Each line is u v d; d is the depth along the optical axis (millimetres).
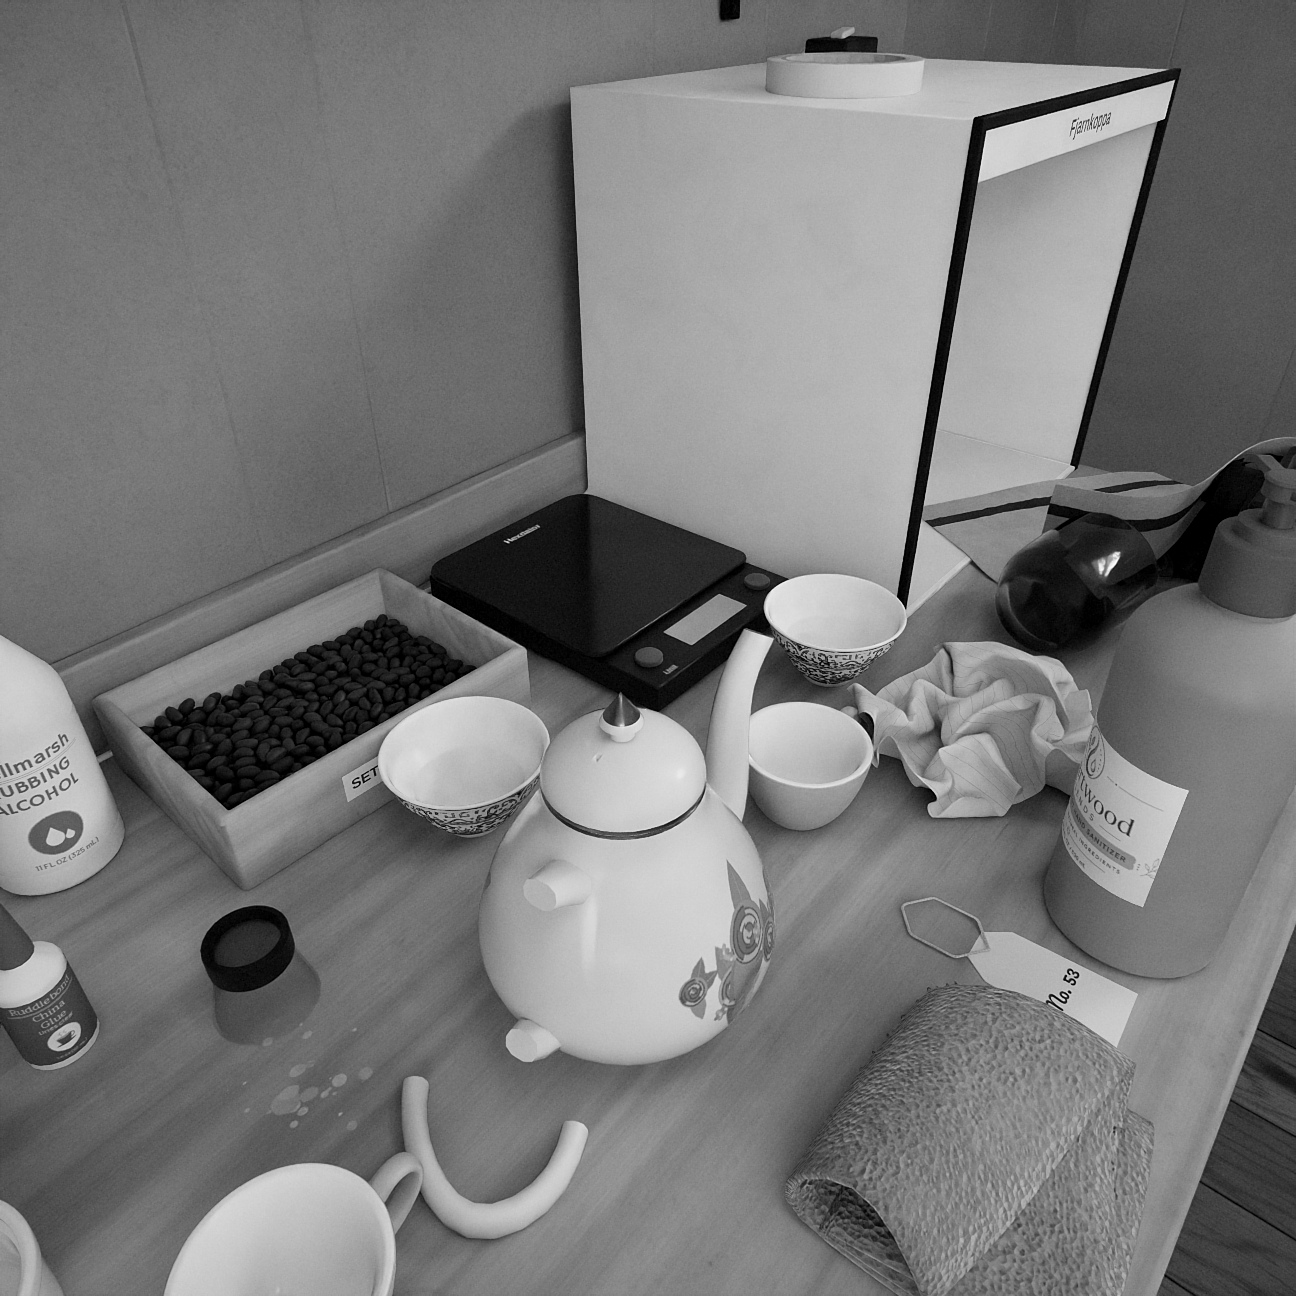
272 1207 340
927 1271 335
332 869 517
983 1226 346
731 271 660
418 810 493
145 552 593
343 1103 410
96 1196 380
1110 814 427
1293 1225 1082
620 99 657
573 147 700
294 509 662
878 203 574
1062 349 869
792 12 870
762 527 741
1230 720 375
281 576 652
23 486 527
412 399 704
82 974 465
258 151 558
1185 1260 1054
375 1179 343
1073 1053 380
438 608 636
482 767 560
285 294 602
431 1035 436
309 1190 341
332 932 483
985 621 703
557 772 370
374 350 665
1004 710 546
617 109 662
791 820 517
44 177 484
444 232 674
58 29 466
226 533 629
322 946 476
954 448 941
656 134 651
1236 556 369
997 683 586
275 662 636
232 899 501
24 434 518
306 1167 341
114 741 561
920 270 575
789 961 466
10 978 397
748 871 401
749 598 685
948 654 626
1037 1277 344
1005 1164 356
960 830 535
